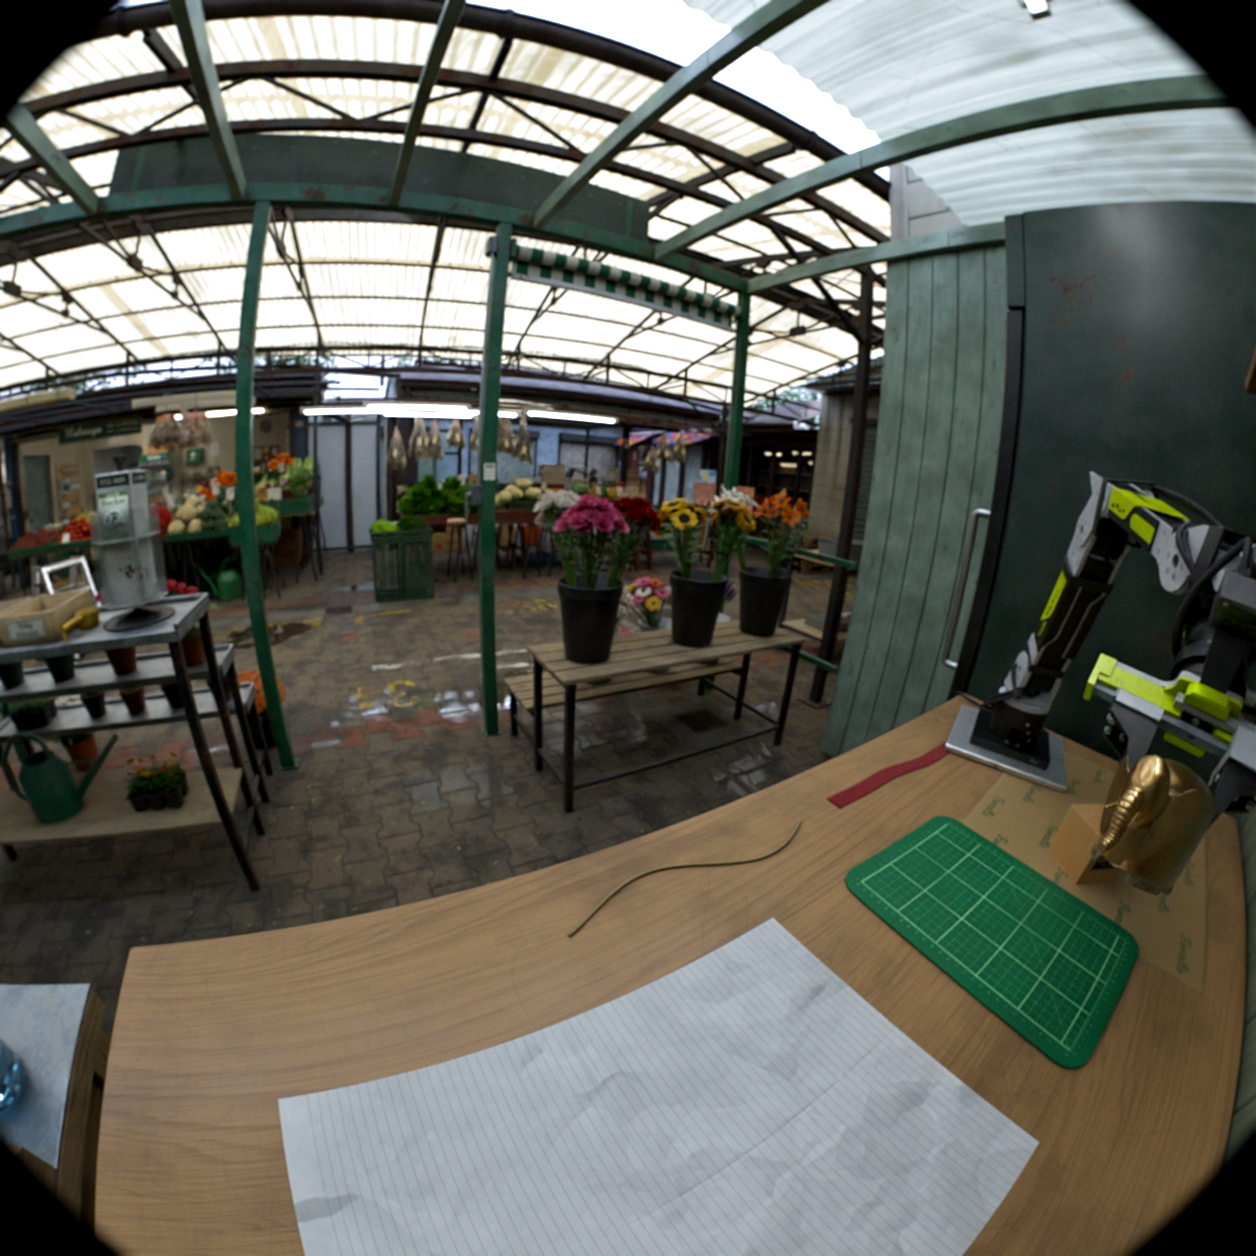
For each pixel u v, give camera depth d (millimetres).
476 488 1950
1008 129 639
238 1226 99
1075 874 386
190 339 3823
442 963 326
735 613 4812
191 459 6766
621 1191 174
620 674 1753
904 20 486
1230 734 180
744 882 439
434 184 1464
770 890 428
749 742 2445
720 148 1576
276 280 3369
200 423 3582
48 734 1087
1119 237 473
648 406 7506
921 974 318
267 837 1449
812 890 426
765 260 3280
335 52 881
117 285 2458
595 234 1818
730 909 406
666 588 2328
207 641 1213
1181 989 215
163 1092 154
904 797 570
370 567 5885
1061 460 714
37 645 733
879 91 759
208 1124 150
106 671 1137
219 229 2411
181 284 2807
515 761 2156
